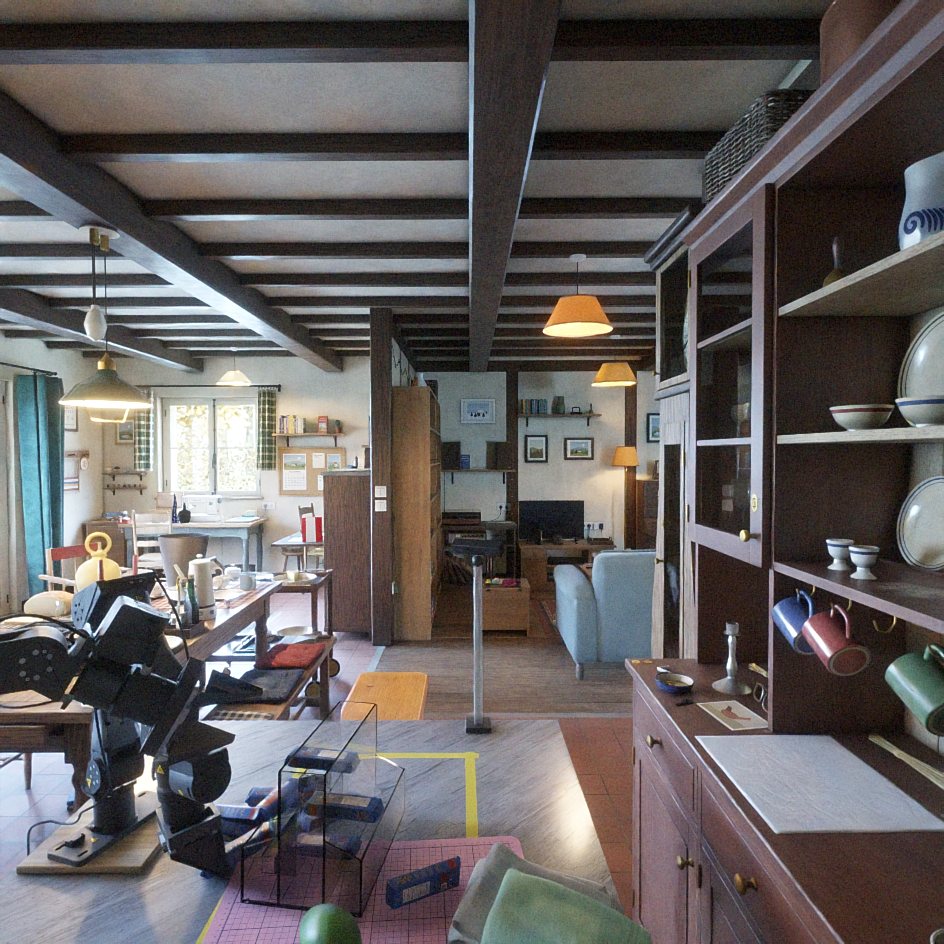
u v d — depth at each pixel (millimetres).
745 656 1777
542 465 7074
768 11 1592
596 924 786
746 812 1040
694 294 1736
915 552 1254
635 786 1786
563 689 3848
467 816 1076
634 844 1799
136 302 4456
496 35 1391
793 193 1310
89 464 6844
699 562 1771
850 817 1024
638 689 1752
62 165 2201
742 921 1086
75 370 6604
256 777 1208
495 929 767
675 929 1445
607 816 2499
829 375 1319
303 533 4968
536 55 1461
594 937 763
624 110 2049
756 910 1028
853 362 1318
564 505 6789
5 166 2015
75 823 1009
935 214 964
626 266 3754
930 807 1054
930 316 1259
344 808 893
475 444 7072
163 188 2639
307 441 7081
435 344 6140
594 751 3045
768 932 987
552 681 3984
